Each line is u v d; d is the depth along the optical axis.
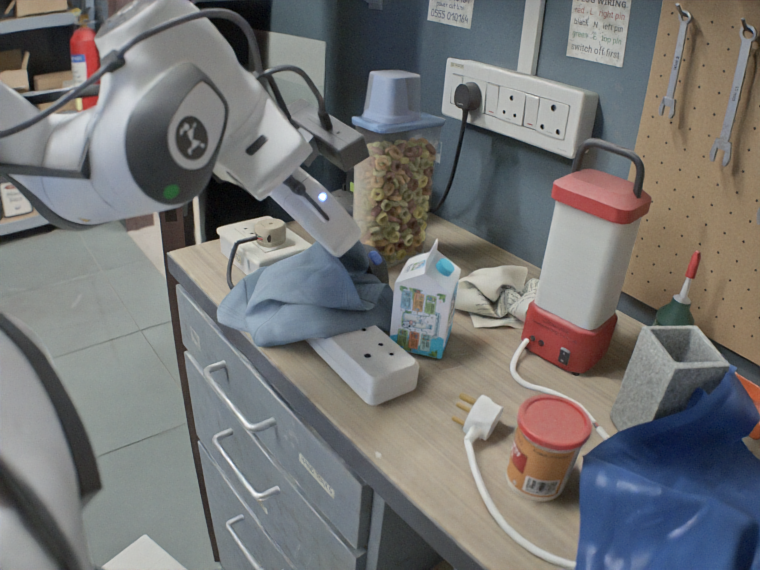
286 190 0.524
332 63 1.120
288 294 0.655
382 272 0.716
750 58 0.515
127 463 1.538
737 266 0.594
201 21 0.426
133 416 1.706
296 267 0.688
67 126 0.415
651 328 0.510
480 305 0.710
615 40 0.651
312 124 0.569
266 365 0.630
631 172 0.676
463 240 0.920
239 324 0.672
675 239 0.652
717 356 0.475
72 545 0.203
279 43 1.247
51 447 0.236
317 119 0.573
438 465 0.504
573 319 0.608
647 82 0.637
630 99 0.662
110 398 1.766
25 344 0.275
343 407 0.564
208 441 0.929
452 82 0.830
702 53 0.557
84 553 0.215
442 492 0.477
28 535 0.180
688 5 0.550
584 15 0.673
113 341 2.031
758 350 0.595
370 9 0.988
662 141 0.630
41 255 2.568
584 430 0.444
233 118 0.471
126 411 1.722
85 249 2.646
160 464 1.550
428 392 0.592
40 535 0.186
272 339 0.626
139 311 2.216
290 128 0.477
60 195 0.423
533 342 0.651
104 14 2.346
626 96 0.666
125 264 2.542
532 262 0.865
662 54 0.595
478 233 0.939
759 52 0.505
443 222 0.977
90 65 2.390
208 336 0.770
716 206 0.598
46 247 2.643
